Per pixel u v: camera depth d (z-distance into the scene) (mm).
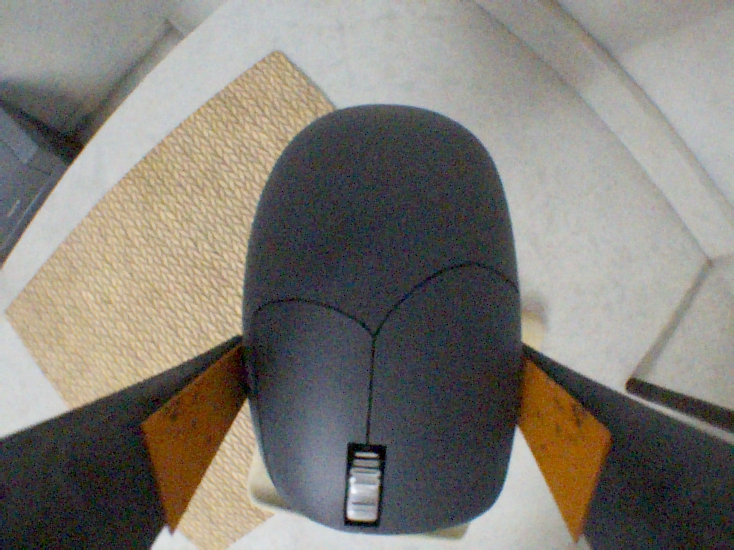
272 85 284
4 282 269
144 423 59
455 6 299
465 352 87
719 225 281
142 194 277
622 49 249
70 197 274
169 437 66
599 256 312
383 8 294
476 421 89
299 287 89
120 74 1091
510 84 304
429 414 88
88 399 274
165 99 280
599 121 311
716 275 326
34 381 272
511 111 304
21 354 271
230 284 284
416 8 296
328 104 288
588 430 63
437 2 298
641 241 316
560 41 272
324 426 90
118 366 276
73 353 272
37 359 269
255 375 97
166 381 76
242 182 283
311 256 89
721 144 242
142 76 1128
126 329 277
